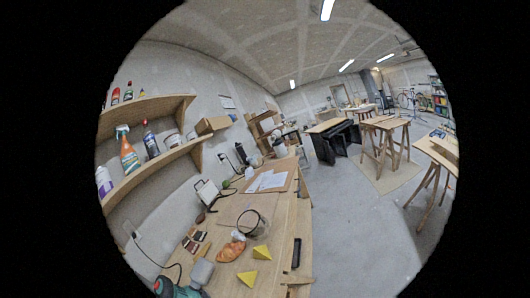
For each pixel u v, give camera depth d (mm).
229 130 1074
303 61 2139
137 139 196
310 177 1919
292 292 260
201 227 374
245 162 1052
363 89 3967
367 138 2096
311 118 5556
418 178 451
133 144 169
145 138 204
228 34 582
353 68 2994
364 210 813
